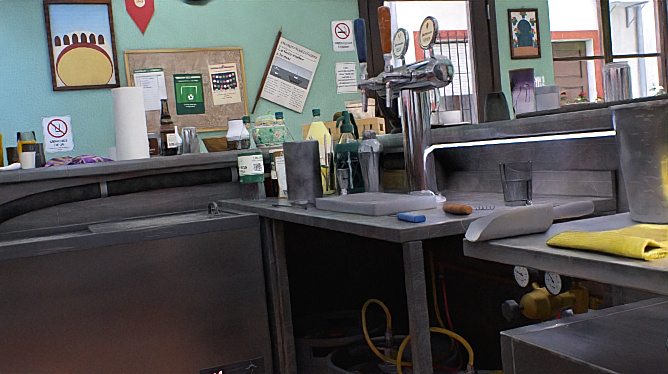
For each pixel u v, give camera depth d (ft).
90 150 13.006
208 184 9.227
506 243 3.394
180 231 7.026
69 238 6.635
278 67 14.310
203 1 13.749
